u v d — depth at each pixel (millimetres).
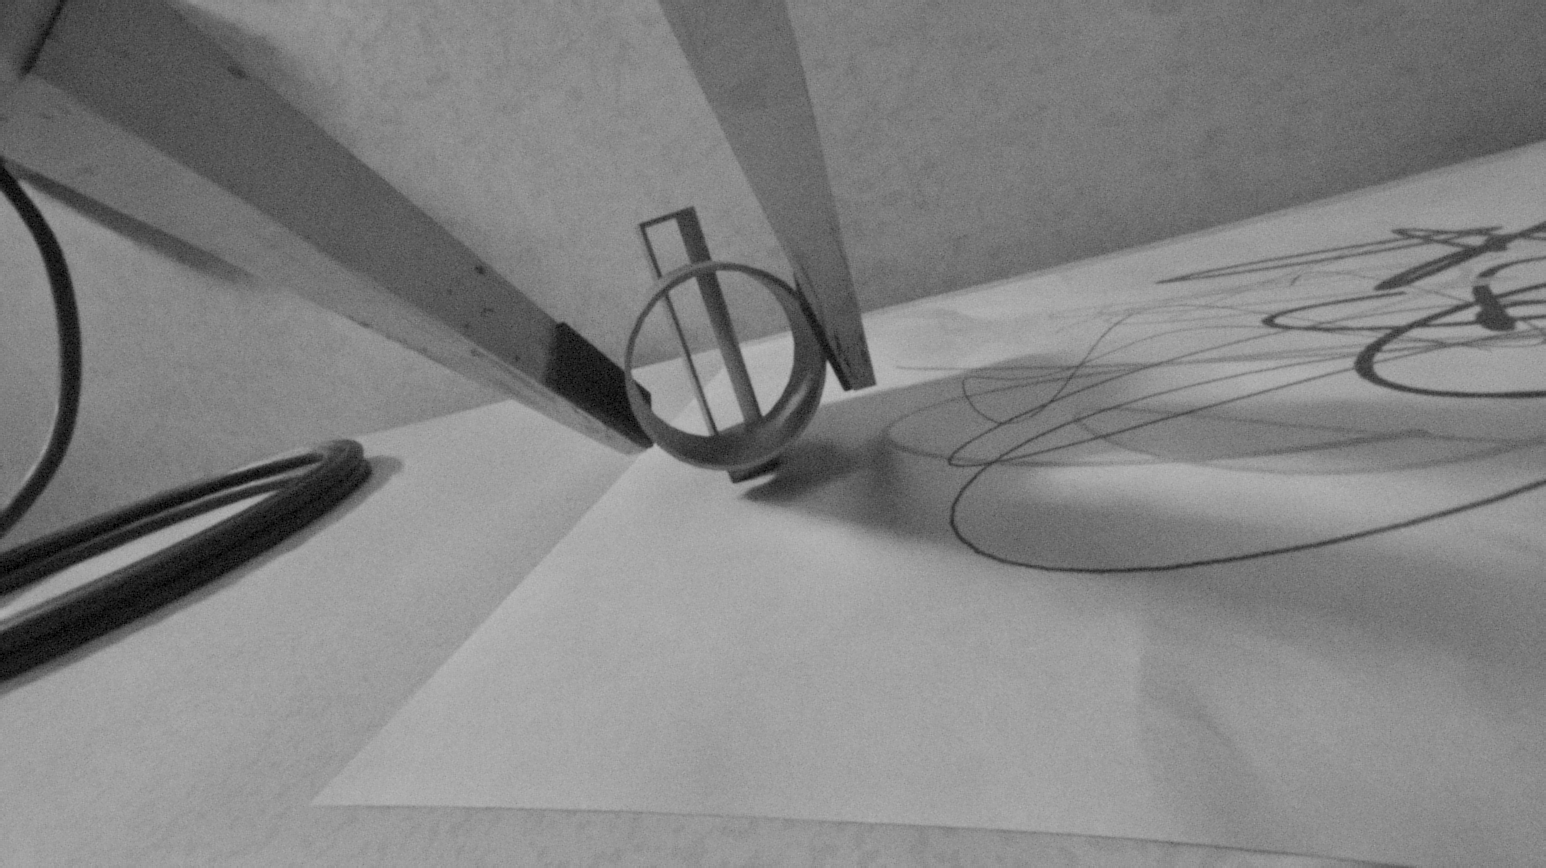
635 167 280
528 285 320
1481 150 213
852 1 233
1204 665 64
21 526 533
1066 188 244
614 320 318
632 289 307
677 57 256
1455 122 212
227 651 142
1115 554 83
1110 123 231
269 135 66
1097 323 165
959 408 142
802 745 70
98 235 373
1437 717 54
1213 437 101
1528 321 106
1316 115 218
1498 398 90
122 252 375
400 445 304
